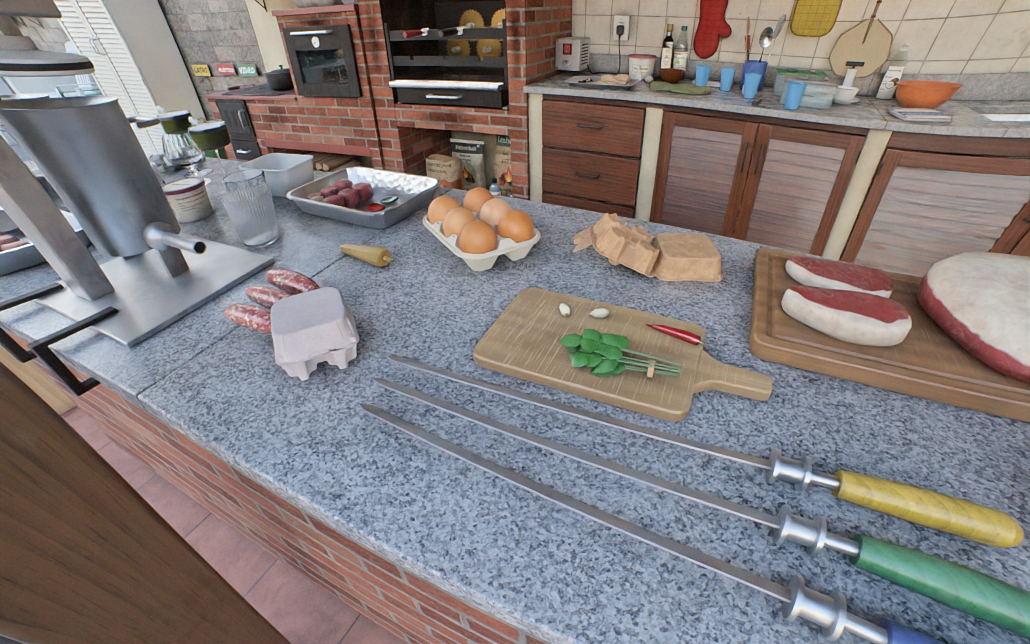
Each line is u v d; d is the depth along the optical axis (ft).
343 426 1.606
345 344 1.767
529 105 7.446
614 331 1.922
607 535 1.265
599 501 1.354
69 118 1.942
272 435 1.572
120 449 5.160
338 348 1.916
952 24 5.975
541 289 2.189
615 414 1.629
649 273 2.334
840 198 6.071
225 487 3.037
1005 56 5.946
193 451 2.878
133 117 2.367
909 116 5.284
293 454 1.506
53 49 15.992
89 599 1.562
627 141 7.020
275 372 1.839
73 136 1.973
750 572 1.155
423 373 1.822
